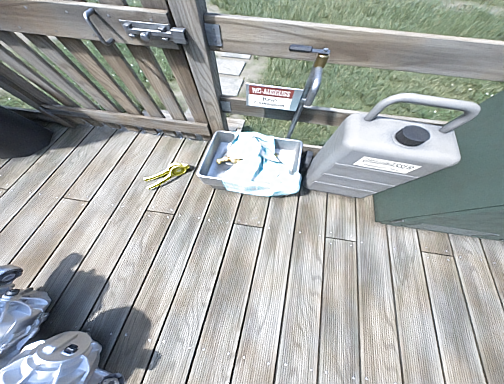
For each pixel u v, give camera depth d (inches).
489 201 17.96
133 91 28.78
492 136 19.03
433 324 27.21
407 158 19.59
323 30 17.01
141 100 30.61
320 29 16.97
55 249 30.63
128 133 42.60
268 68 84.17
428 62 18.33
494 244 32.64
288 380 23.72
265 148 30.60
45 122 43.58
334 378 23.92
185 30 18.04
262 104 25.31
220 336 25.65
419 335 26.28
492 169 18.35
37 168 37.60
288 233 32.66
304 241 32.05
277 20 17.05
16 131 35.18
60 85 29.98
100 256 30.10
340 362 24.67
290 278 29.28
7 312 20.78
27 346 20.33
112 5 17.40
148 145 41.14
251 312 27.07
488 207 18.07
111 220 32.94
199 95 27.79
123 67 24.53
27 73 28.40
